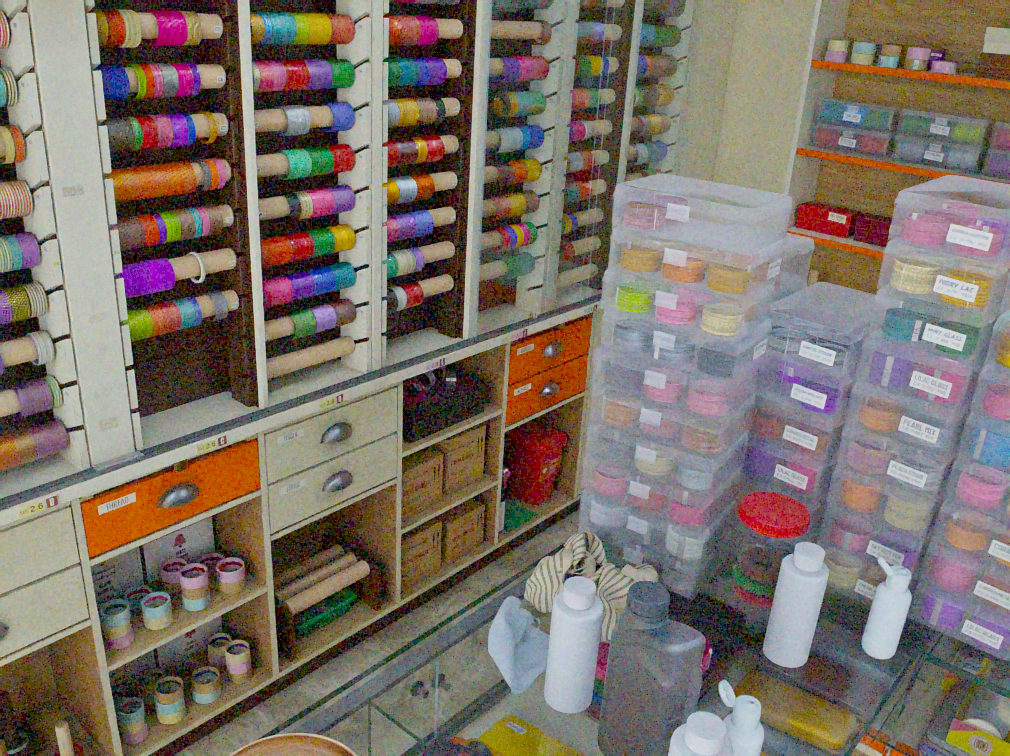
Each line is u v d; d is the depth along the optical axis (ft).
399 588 8.945
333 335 7.919
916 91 9.390
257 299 6.559
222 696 7.667
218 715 7.700
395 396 8.033
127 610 6.670
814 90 9.567
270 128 6.380
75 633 6.639
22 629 5.911
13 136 5.057
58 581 6.013
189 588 7.094
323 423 7.460
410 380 8.795
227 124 6.093
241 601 7.364
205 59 6.193
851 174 10.089
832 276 10.562
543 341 9.535
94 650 6.444
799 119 9.540
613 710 3.548
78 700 7.084
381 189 7.141
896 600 4.154
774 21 10.224
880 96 9.648
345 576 8.472
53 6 4.878
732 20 10.460
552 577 4.484
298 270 7.402
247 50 5.870
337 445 7.664
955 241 3.940
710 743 2.989
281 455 7.213
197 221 6.124
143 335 6.085
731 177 11.116
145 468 6.118
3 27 4.823
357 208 7.166
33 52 4.914
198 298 6.414
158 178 5.809
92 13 5.063
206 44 6.138
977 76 8.425
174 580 7.317
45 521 5.808
